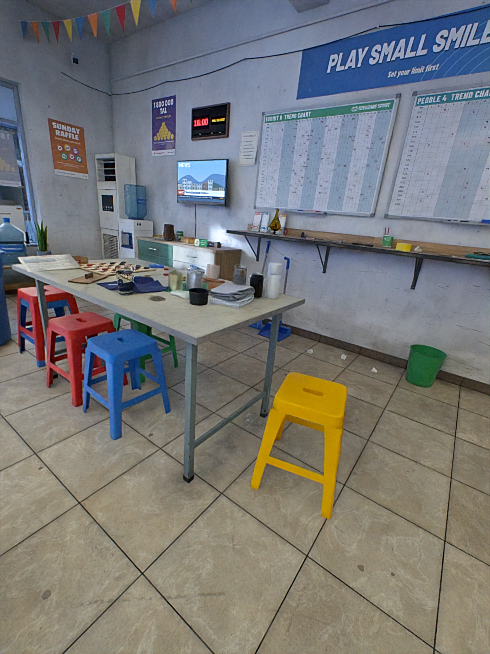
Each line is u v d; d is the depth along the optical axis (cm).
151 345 159.0
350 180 251.4
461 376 238.6
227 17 281.9
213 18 290.2
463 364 236.3
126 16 321.5
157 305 125.3
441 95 205.5
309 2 233.1
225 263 317.7
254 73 279.4
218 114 307.6
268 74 272.1
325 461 117.5
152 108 361.9
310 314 303.6
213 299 133.9
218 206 339.0
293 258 300.1
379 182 239.0
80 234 415.9
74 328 169.6
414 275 231.0
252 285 146.7
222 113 304.7
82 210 409.6
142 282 157.8
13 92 331.7
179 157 355.5
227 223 337.2
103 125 401.8
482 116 196.2
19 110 338.3
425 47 205.7
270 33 261.5
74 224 406.3
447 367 243.3
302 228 287.3
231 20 280.3
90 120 387.9
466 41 193.4
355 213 254.8
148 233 401.9
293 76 260.0
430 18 200.9
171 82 336.9
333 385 133.9
